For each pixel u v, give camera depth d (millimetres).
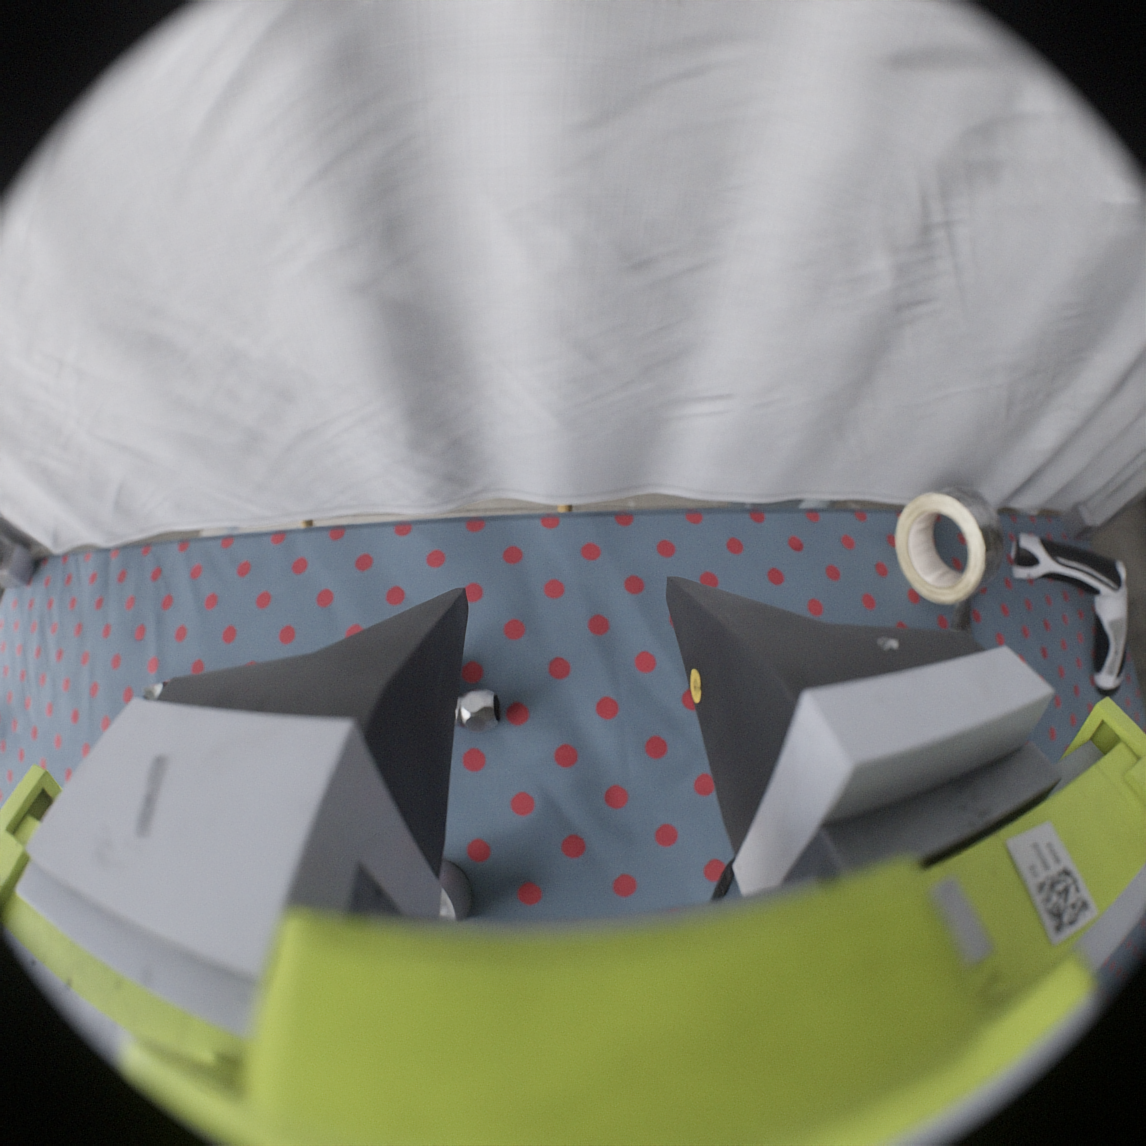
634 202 144
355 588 287
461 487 305
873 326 193
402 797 50
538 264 166
